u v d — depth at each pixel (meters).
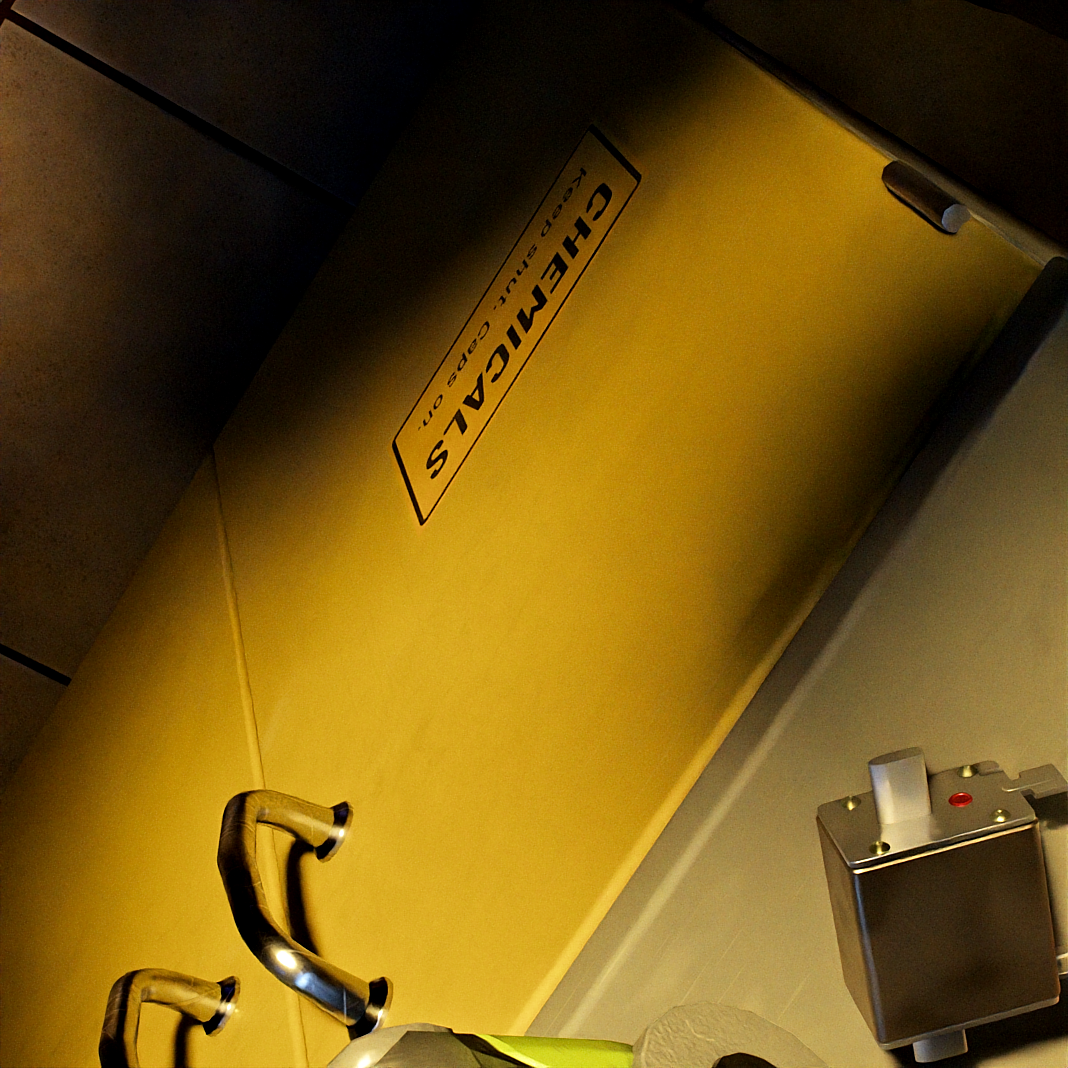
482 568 0.800
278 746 0.905
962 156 1.333
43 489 1.316
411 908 0.714
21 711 1.357
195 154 1.267
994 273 0.581
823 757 0.575
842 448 0.608
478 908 0.671
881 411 0.599
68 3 1.231
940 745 0.579
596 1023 0.590
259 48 1.254
